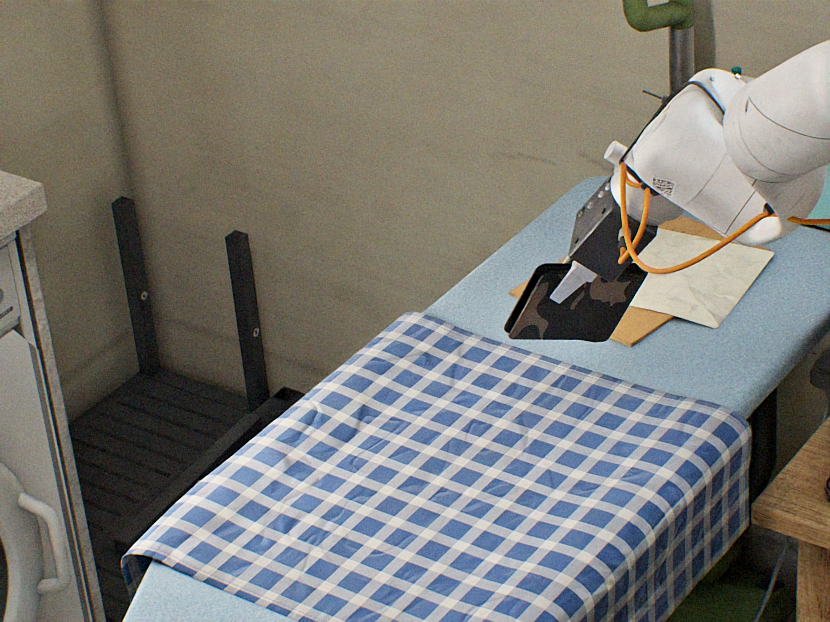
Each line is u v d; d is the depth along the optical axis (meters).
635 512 2.010
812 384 2.982
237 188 3.564
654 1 2.904
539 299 2.095
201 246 3.687
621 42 2.968
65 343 3.681
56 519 2.717
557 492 2.051
